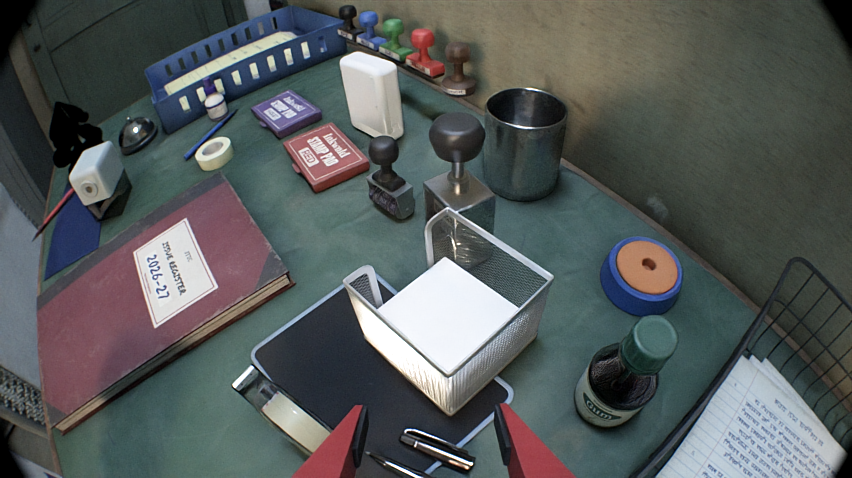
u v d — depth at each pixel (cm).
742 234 33.6
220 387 32.8
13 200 47.8
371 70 45.3
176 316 35.3
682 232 40.7
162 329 34.3
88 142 57.3
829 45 16.2
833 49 16.1
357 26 74.5
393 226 44.0
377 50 57.0
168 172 54.6
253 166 52.9
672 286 33.8
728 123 29.4
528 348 34.1
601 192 45.6
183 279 38.2
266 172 51.7
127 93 156.8
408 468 27.0
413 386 32.3
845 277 23.4
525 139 38.7
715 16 24.4
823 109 19.9
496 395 31.3
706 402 19.3
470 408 30.8
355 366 33.7
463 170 33.5
